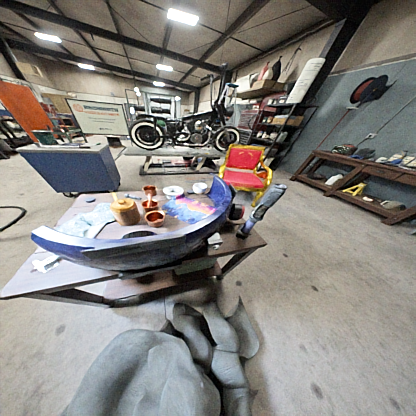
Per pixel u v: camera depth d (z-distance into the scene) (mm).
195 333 670
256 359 713
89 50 6005
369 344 799
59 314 805
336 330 843
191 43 4159
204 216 682
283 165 3790
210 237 432
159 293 941
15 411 542
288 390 637
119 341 616
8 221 1397
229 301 933
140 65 6868
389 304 998
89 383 487
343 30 2221
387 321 905
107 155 1695
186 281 856
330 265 1246
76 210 645
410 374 710
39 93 7545
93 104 3302
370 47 2169
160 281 844
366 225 1837
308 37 2936
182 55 4712
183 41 4119
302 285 1068
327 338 807
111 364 536
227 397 533
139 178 2576
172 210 705
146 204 690
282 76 3598
